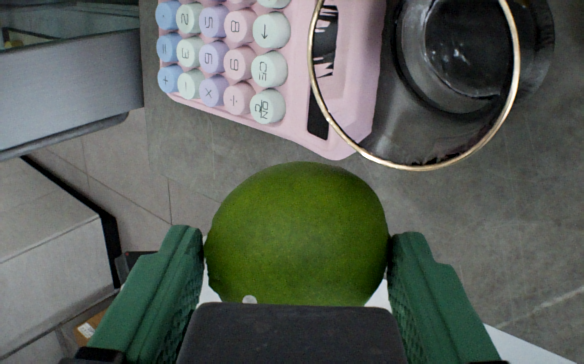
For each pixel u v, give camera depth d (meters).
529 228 0.185
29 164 2.995
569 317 0.185
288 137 0.234
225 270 0.143
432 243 0.219
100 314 2.283
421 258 0.137
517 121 0.174
